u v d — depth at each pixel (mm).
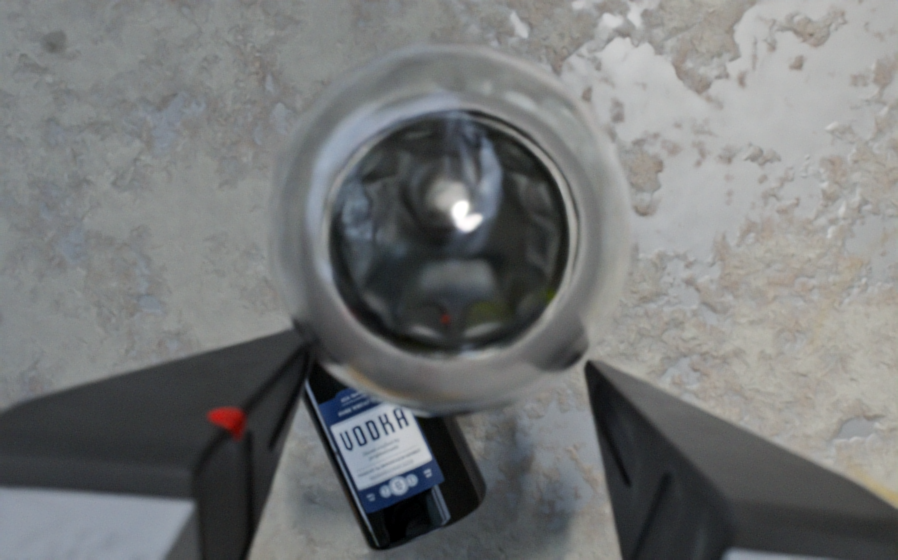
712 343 268
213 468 59
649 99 259
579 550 282
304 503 287
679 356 269
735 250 263
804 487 69
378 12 261
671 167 261
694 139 259
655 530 78
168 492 55
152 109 271
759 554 60
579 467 277
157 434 59
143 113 272
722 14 253
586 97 260
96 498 54
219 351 90
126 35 269
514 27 259
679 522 71
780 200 260
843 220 259
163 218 276
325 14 263
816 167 258
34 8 270
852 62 253
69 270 281
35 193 279
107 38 269
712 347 268
